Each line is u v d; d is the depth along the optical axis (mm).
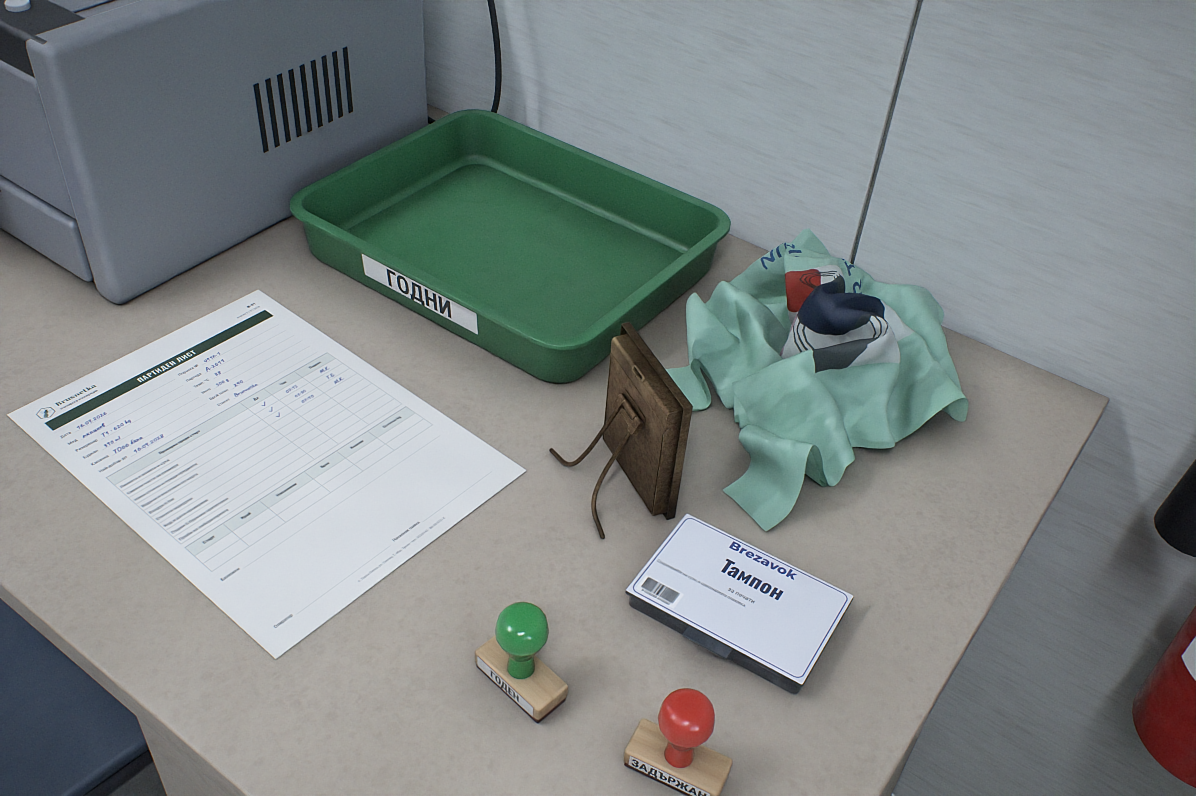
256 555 681
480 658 620
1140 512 904
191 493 716
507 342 819
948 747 1196
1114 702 1024
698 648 652
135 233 837
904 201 887
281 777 573
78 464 729
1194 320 796
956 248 881
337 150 976
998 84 794
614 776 586
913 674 648
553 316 880
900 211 894
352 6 916
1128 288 813
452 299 818
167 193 845
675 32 935
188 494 716
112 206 809
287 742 589
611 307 895
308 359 825
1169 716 839
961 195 855
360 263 880
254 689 612
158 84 796
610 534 715
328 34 908
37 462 730
